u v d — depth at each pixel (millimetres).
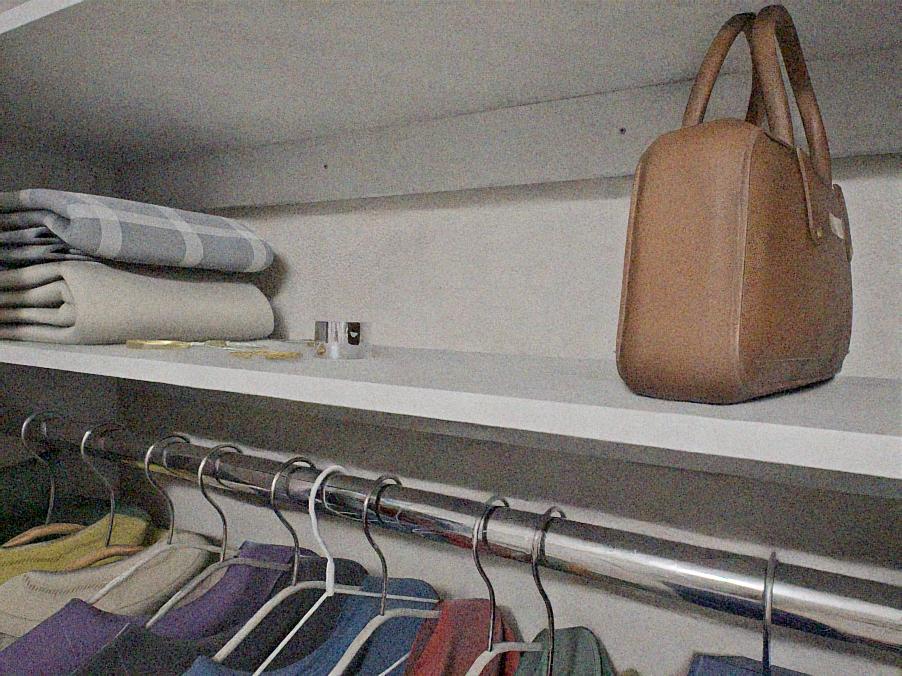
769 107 393
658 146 371
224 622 670
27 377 1016
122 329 701
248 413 998
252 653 599
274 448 971
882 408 364
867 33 525
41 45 599
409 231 835
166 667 522
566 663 546
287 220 947
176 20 538
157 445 615
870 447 278
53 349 622
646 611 688
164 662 522
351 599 628
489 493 783
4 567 688
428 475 828
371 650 627
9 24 567
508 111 738
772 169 348
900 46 547
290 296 947
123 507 958
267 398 949
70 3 517
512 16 513
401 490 475
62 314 693
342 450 902
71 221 667
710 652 655
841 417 324
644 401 364
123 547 692
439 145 787
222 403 1029
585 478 720
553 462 739
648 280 363
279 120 817
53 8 530
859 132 564
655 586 371
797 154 398
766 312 345
